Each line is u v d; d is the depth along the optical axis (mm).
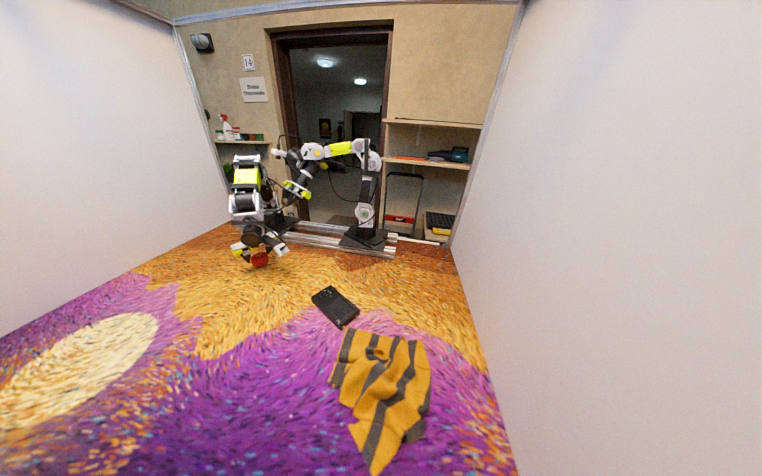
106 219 550
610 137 216
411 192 1867
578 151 261
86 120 474
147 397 327
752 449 97
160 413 310
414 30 1230
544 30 362
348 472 271
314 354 429
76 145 465
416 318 534
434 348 458
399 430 298
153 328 448
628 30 201
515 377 325
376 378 341
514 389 321
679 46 154
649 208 171
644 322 163
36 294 433
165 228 722
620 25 210
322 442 299
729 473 102
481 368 419
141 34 544
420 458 289
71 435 269
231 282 612
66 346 387
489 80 1288
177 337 435
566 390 228
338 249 815
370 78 4748
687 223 143
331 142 6989
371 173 668
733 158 121
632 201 187
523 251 362
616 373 178
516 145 432
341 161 7301
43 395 306
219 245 802
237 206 505
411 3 490
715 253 126
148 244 672
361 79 4803
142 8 522
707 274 129
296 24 1336
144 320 465
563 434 219
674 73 158
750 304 107
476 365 424
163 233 717
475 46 1207
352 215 3410
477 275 554
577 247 247
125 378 349
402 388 355
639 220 179
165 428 293
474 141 1517
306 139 6961
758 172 109
